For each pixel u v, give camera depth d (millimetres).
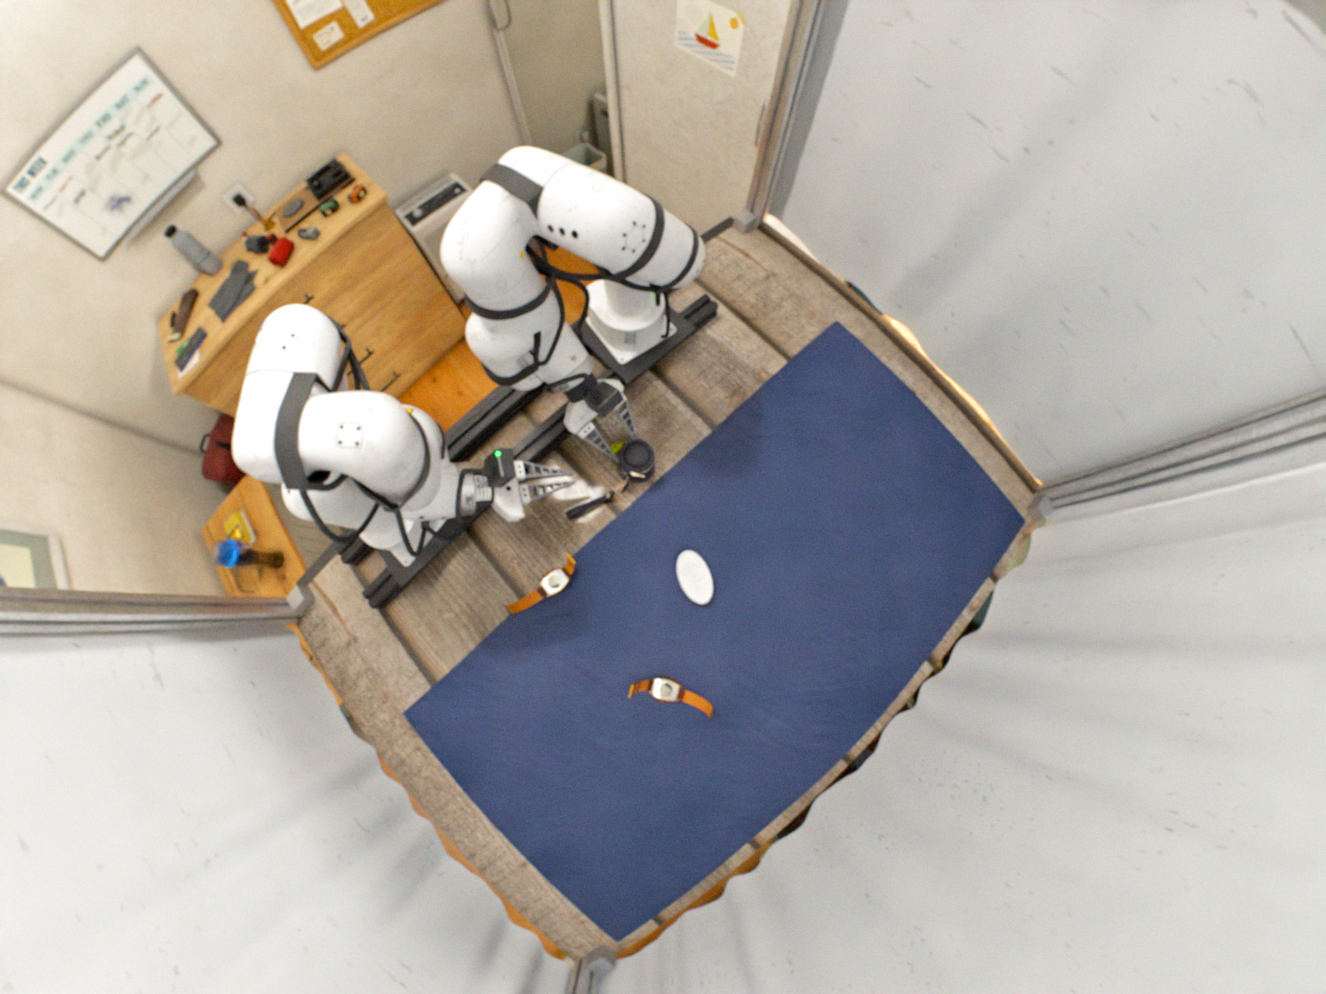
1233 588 273
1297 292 200
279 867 356
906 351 809
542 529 746
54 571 604
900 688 679
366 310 1309
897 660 689
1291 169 146
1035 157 384
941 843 398
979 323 644
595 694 689
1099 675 377
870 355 805
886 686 681
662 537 739
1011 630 612
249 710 495
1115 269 390
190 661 454
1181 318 348
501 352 476
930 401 786
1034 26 263
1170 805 209
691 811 646
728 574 725
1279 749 149
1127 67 222
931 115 449
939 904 319
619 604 718
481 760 666
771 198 806
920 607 707
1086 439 591
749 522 742
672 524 743
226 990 202
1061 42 254
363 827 516
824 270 849
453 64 1097
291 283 1013
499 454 521
